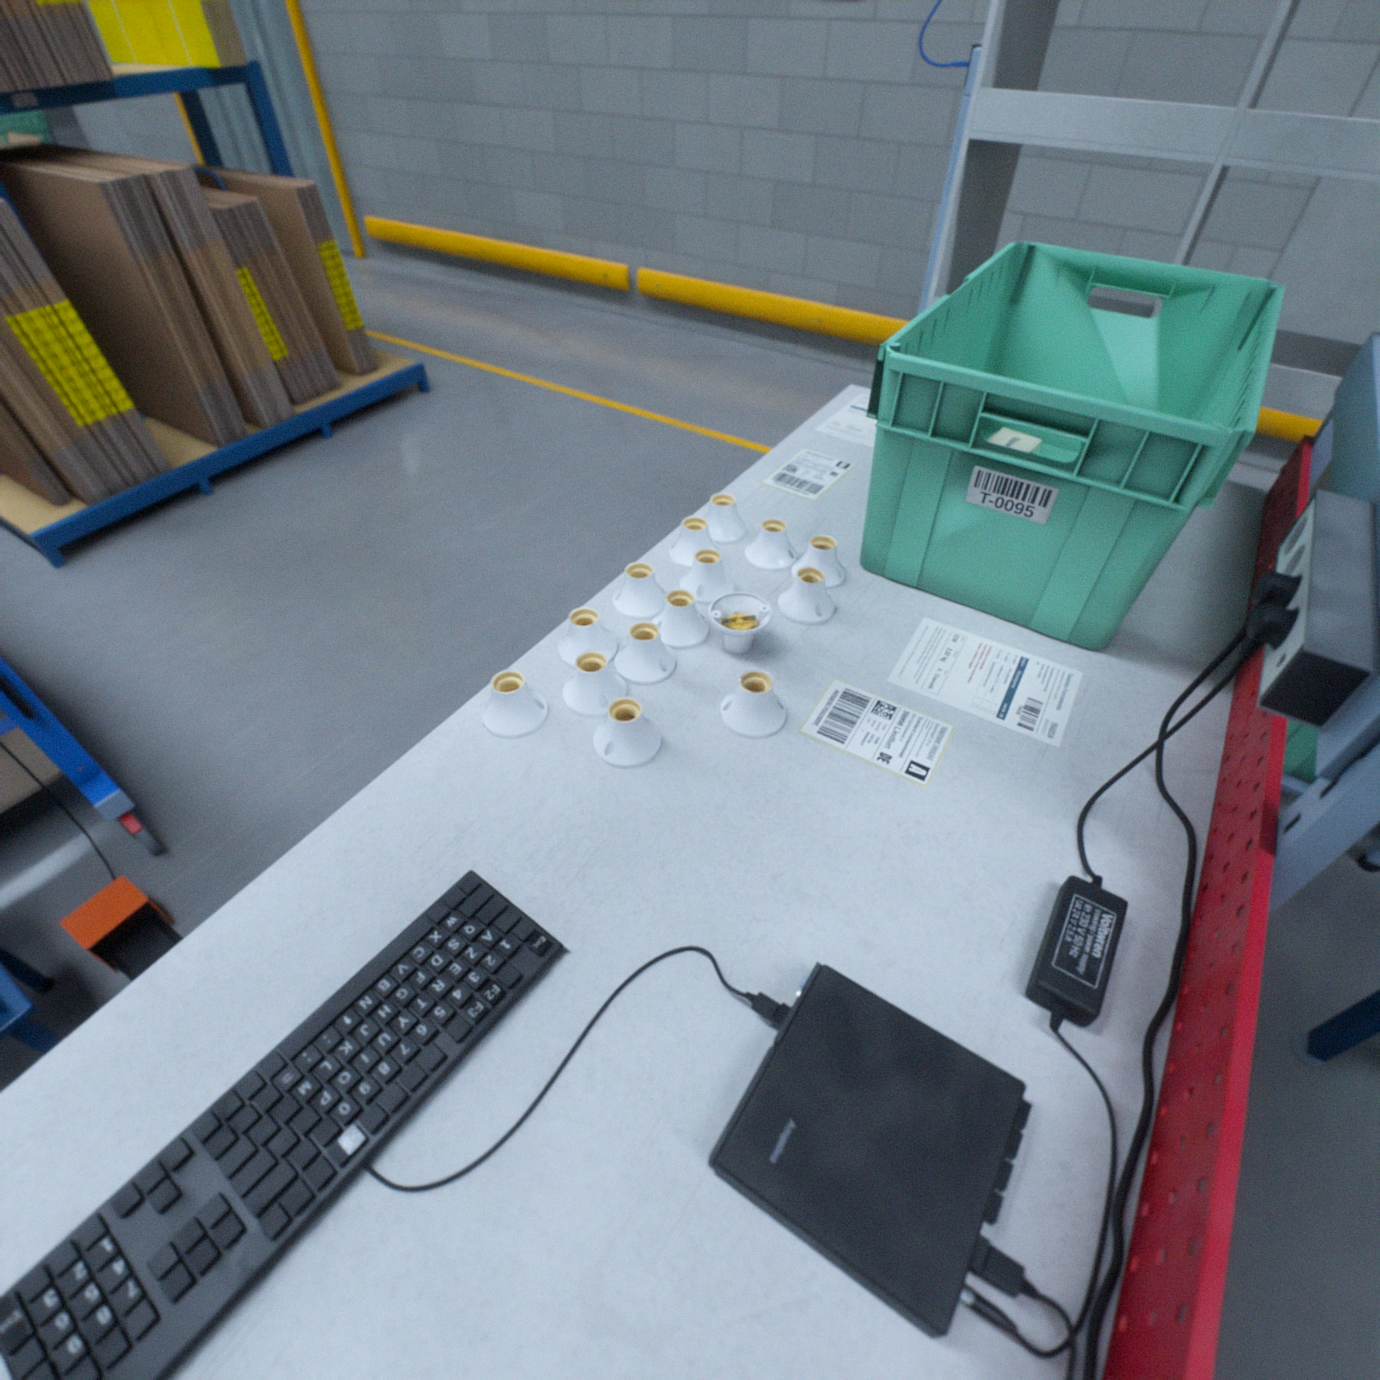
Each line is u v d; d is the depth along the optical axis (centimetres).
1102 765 81.7
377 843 75.2
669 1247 51.2
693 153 364.5
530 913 69.6
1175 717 86.8
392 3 406.9
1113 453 78.3
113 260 257.2
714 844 74.9
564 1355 47.1
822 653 95.3
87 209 247.0
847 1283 49.7
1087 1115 56.9
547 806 78.4
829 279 364.2
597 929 68.4
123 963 156.9
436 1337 47.8
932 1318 45.4
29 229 281.0
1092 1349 46.5
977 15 273.3
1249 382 82.9
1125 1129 56.1
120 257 253.2
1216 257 276.3
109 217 241.8
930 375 83.3
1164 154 114.9
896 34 290.6
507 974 63.4
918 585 104.0
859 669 93.1
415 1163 55.0
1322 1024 139.7
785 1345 47.4
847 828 76.1
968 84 126.7
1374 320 261.4
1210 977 58.3
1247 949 54.6
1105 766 81.6
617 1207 52.9
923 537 98.2
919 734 85.1
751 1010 63.0
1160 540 81.3
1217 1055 51.2
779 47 316.1
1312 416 124.0
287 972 65.5
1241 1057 49.2
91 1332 46.3
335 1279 50.0
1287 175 252.1
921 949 66.7
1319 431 111.9
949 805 78.1
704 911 69.6
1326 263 259.8
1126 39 254.6
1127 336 118.0
